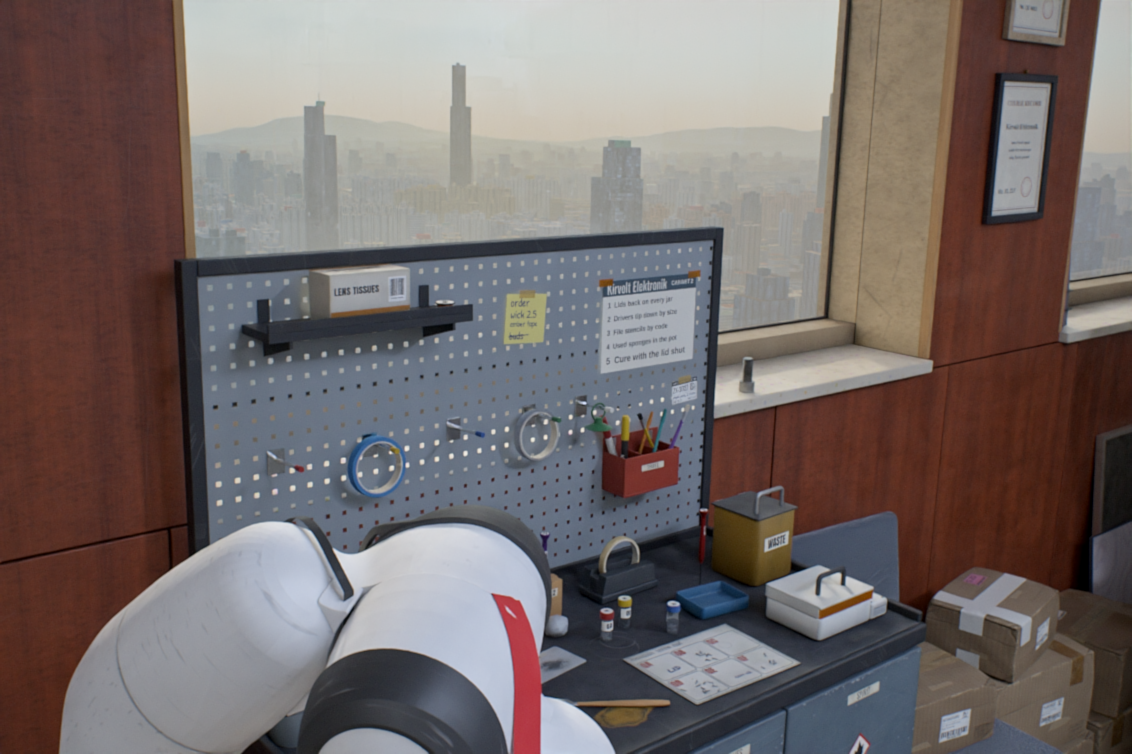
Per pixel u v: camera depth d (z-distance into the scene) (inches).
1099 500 123.26
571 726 25.49
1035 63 101.67
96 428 54.88
